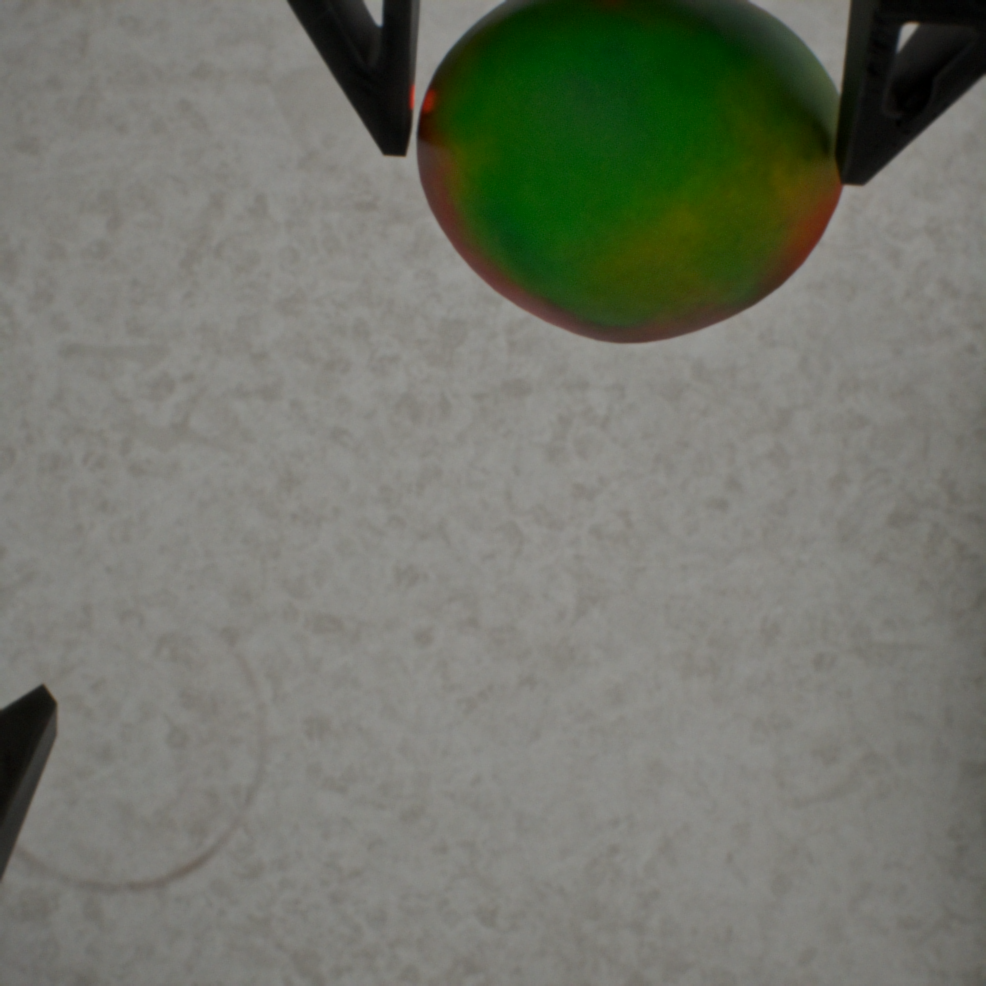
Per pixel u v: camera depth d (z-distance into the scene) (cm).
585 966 79.7
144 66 83.9
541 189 45.8
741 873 80.2
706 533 81.7
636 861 80.2
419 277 82.9
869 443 82.2
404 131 46.8
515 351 82.6
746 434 82.2
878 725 80.9
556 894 80.0
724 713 80.9
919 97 45.4
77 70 83.8
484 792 80.5
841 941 79.9
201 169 83.4
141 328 82.6
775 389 82.4
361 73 46.4
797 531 81.7
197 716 80.8
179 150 83.5
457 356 82.5
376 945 79.8
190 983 79.6
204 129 83.6
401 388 82.4
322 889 80.0
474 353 82.5
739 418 82.3
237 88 83.8
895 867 80.2
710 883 80.1
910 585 81.5
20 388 82.3
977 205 83.4
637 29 45.1
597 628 81.3
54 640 81.1
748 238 47.5
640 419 82.3
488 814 80.4
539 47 45.1
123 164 83.4
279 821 80.3
